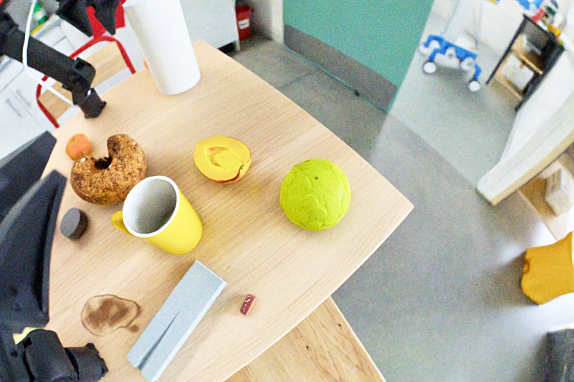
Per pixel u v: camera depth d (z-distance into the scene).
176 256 0.328
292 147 0.414
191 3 1.240
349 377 0.471
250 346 0.274
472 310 0.907
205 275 0.297
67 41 0.851
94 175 0.304
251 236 0.342
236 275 0.317
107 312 0.283
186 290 0.287
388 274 1.018
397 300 0.961
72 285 0.297
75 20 0.229
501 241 1.060
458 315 0.904
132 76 0.547
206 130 0.436
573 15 0.645
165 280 0.311
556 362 0.585
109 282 0.305
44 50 0.285
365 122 1.437
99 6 0.274
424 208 1.165
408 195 1.201
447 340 0.855
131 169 0.332
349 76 1.506
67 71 0.345
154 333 0.259
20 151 0.083
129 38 1.144
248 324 0.287
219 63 0.544
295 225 0.350
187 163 0.402
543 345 0.732
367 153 1.324
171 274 0.315
